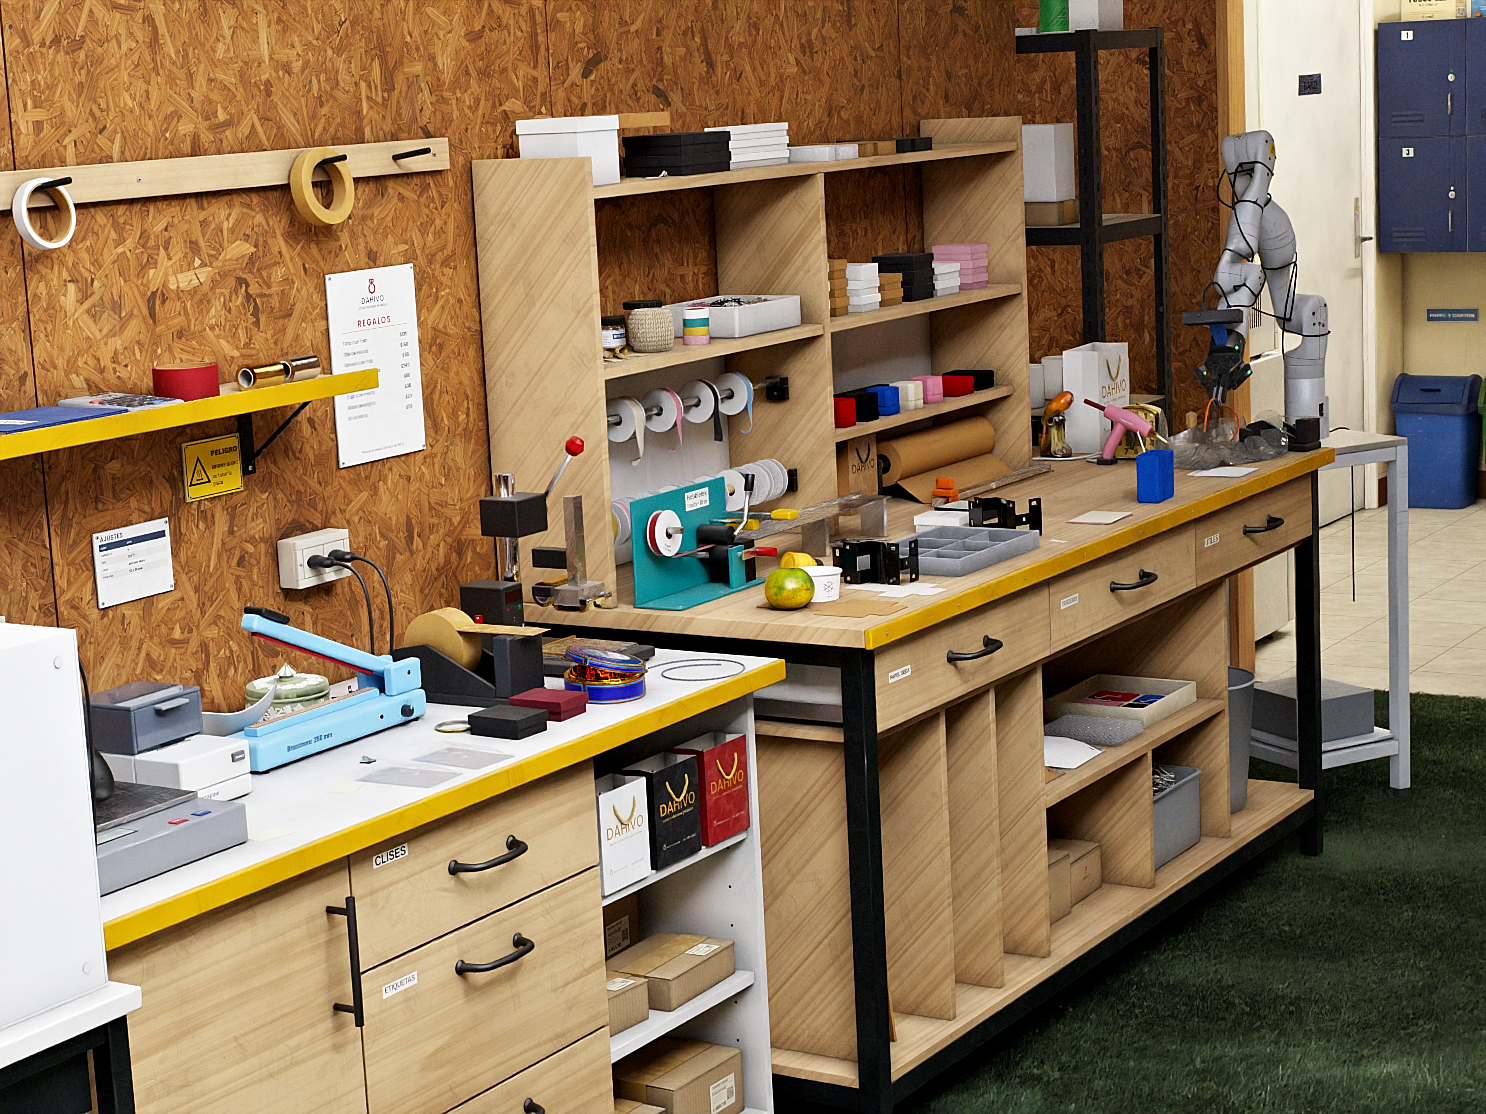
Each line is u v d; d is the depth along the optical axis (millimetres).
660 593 4594
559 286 4487
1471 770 6699
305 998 3478
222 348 4078
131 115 3898
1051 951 5038
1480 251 10119
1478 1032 4962
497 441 4609
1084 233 6180
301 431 4233
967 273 5650
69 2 3789
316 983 3494
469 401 4579
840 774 4453
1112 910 5259
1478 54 9999
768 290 5125
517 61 4640
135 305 3924
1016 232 5725
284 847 3404
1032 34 6169
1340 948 5457
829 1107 4757
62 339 3810
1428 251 10222
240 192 4093
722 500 4739
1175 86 7598
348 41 4278
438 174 4480
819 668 4435
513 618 4336
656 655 4410
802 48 5403
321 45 4226
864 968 4414
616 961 4359
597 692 4085
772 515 4672
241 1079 3386
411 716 4021
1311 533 5923
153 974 3248
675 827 4213
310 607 4272
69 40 3793
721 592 4614
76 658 3001
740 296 5120
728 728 4390
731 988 4389
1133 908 5265
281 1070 3447
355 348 4321
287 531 4218
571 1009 3967
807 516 4911
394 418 4410
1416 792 6532
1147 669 5725
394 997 3627
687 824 4242
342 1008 3516
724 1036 4500
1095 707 5483
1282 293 6350
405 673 4016
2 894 2928
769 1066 4476
